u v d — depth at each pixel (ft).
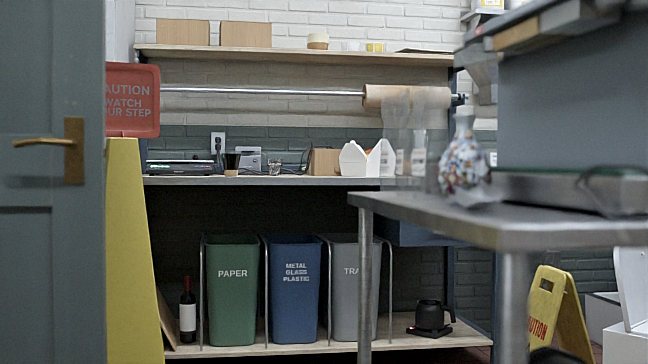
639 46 3.501
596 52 3.913
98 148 4.681
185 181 8.688
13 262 4.623
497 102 5.333
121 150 6.911
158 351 6.934
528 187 3.895
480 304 11.916
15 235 4.620
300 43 11.214
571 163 4.202
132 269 6.876
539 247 2.765
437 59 10.748
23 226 4.629
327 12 11.288
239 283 9.276
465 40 4.910
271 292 9.463
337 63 11.287
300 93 10.630
